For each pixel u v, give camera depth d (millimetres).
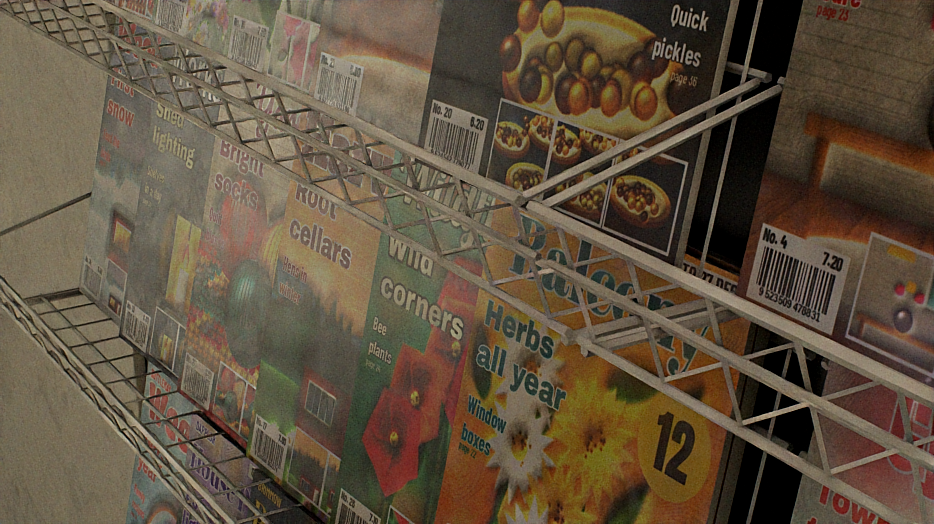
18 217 2047
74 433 2004
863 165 624
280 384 1154
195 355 1278
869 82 623
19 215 2041
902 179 607
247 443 1192
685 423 786
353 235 1079
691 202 708
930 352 593
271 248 1181
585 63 765
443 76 857
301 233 1135
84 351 1897
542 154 789
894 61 613
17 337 2167
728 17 690
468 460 931
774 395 794
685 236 712
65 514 2120
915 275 600
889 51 615
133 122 1425
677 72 714
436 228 991
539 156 791
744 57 767
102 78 1654
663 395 799
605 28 753
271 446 1162
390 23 913
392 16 911
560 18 780
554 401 869
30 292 2063
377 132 724
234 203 1231
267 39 1045
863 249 622
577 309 679
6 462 2367
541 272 721
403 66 901
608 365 833
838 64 636
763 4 749
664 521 797
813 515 728
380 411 1038
